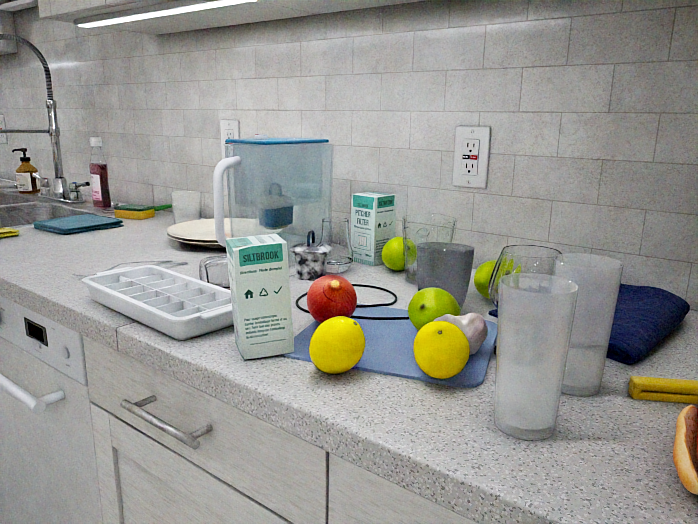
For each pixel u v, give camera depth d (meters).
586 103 0.938
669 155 0.878
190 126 1.589
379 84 1.179
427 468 0.490
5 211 1.770
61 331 0.979
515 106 1.012
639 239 0.927
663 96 0.868
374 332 0.774
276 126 1.384
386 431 0.538
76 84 1.925
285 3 1.131
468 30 1.039
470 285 1.014
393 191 1.208
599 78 0.919
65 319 0.882
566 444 0.521
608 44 0.901
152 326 0.778
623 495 0.451
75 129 1.986
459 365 0.610
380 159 1.213
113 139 1.847
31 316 1.048
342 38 1.215
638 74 0.883
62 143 2.062
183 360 0.696
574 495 0.450
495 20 1.005
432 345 0.601
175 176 1.677
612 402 0.600
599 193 0.952
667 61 0.856
